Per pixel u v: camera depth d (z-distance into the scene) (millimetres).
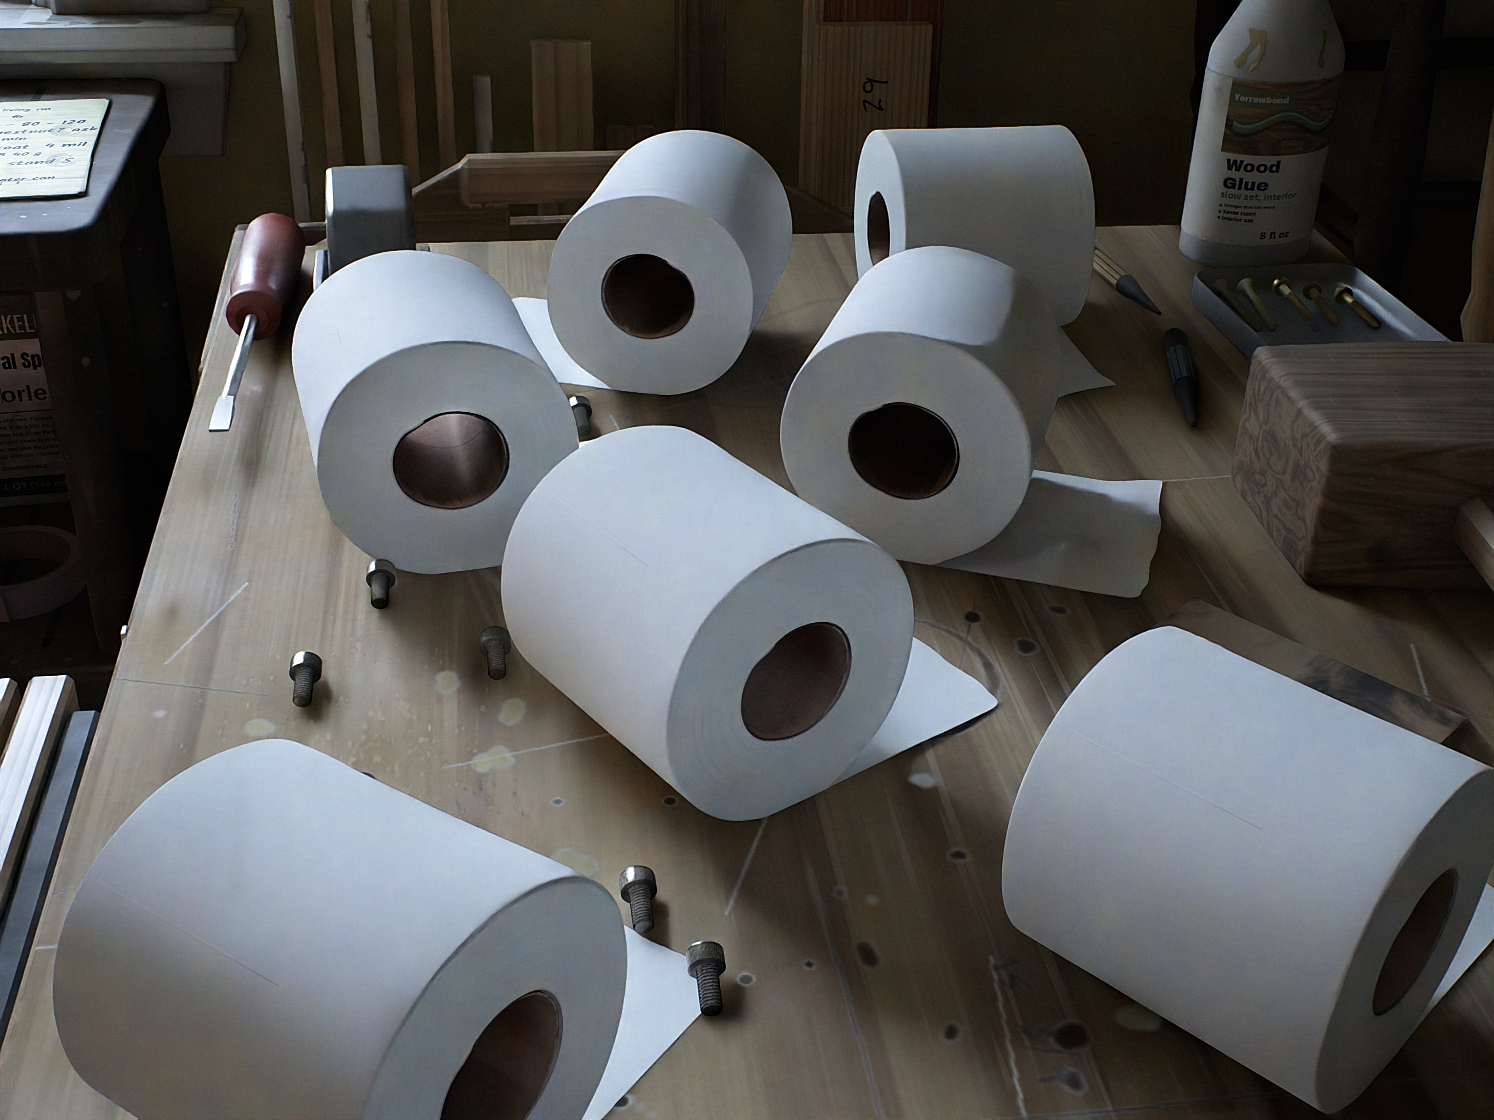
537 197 1061
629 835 513
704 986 453
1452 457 610
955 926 484
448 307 616
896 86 1332
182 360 1430
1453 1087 439
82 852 501
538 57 1328
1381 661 600
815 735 518
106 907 371
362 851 371
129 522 1203
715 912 486
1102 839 418
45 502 1422
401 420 597
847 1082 435
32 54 1301
